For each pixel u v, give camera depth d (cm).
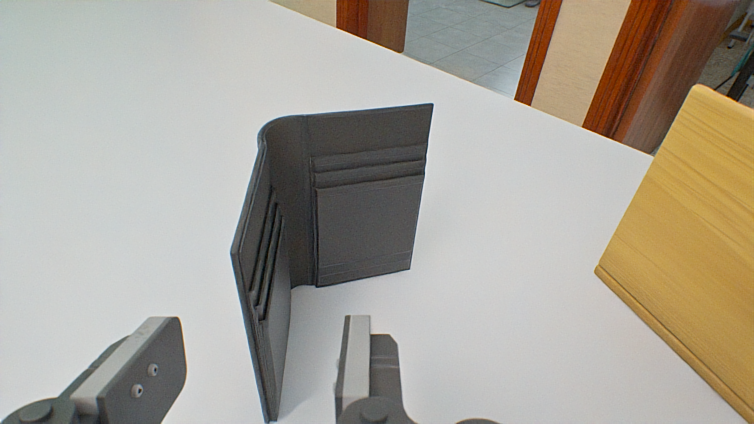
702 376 23.9
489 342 25.1
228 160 36.4
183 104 42.6
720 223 21.3
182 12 60.5
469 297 27.3
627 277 26.8
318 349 24.2
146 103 42.4
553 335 25.6
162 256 28.5
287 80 47.3
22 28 54.0
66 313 25.1
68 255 28.2
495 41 311.7
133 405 10.4
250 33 56.2
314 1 211.0
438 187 35.1
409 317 26.0
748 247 20.4
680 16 131.9
